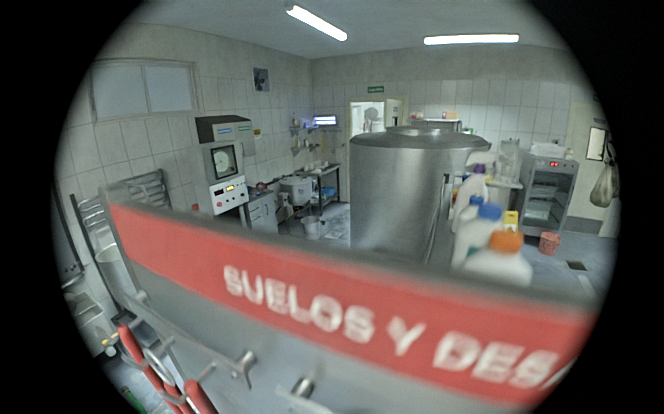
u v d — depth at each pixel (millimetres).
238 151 2461
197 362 422
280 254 207
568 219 3664
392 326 182
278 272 217
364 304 187
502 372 155
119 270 1623
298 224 4413
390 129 1718
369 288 179
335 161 5171
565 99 3137
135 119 2177
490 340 151
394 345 189
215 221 272
